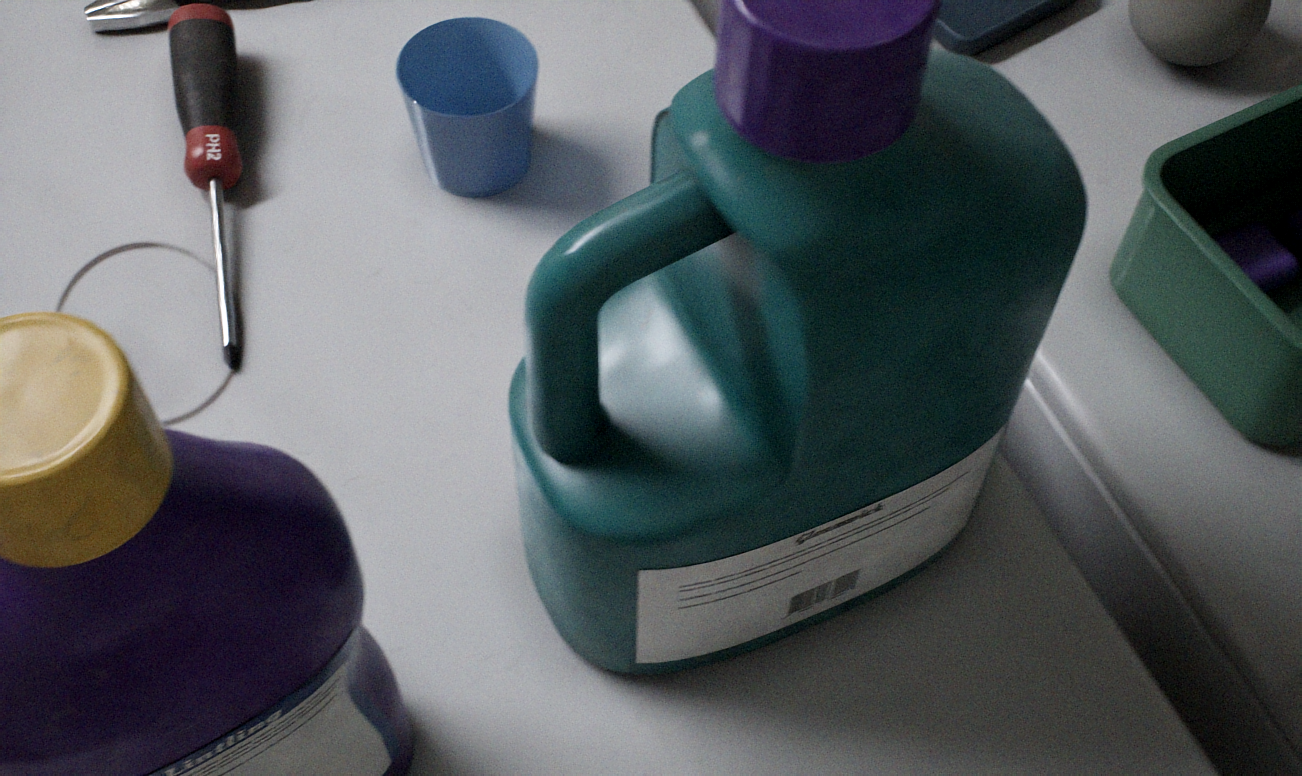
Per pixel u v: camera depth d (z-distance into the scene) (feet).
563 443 1.603
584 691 1.920
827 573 1.823
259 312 2.244
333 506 1.403
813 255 1.357
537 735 1.887
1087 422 2.165
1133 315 2.254
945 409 1.604
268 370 2.186
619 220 1.396
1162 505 2.084
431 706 1.906
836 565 1.815
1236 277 1.993
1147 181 2.086
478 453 2.114
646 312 1.699
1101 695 1.927
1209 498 2.091
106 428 1.078
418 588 1.997
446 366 2.195
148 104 2.475
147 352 2.201
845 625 1.976
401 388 2.172
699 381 1.640
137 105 2.473
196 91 2.354
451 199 2.371
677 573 1.677
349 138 2.439
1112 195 2.395
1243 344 2.046
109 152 2.415
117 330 2.222
